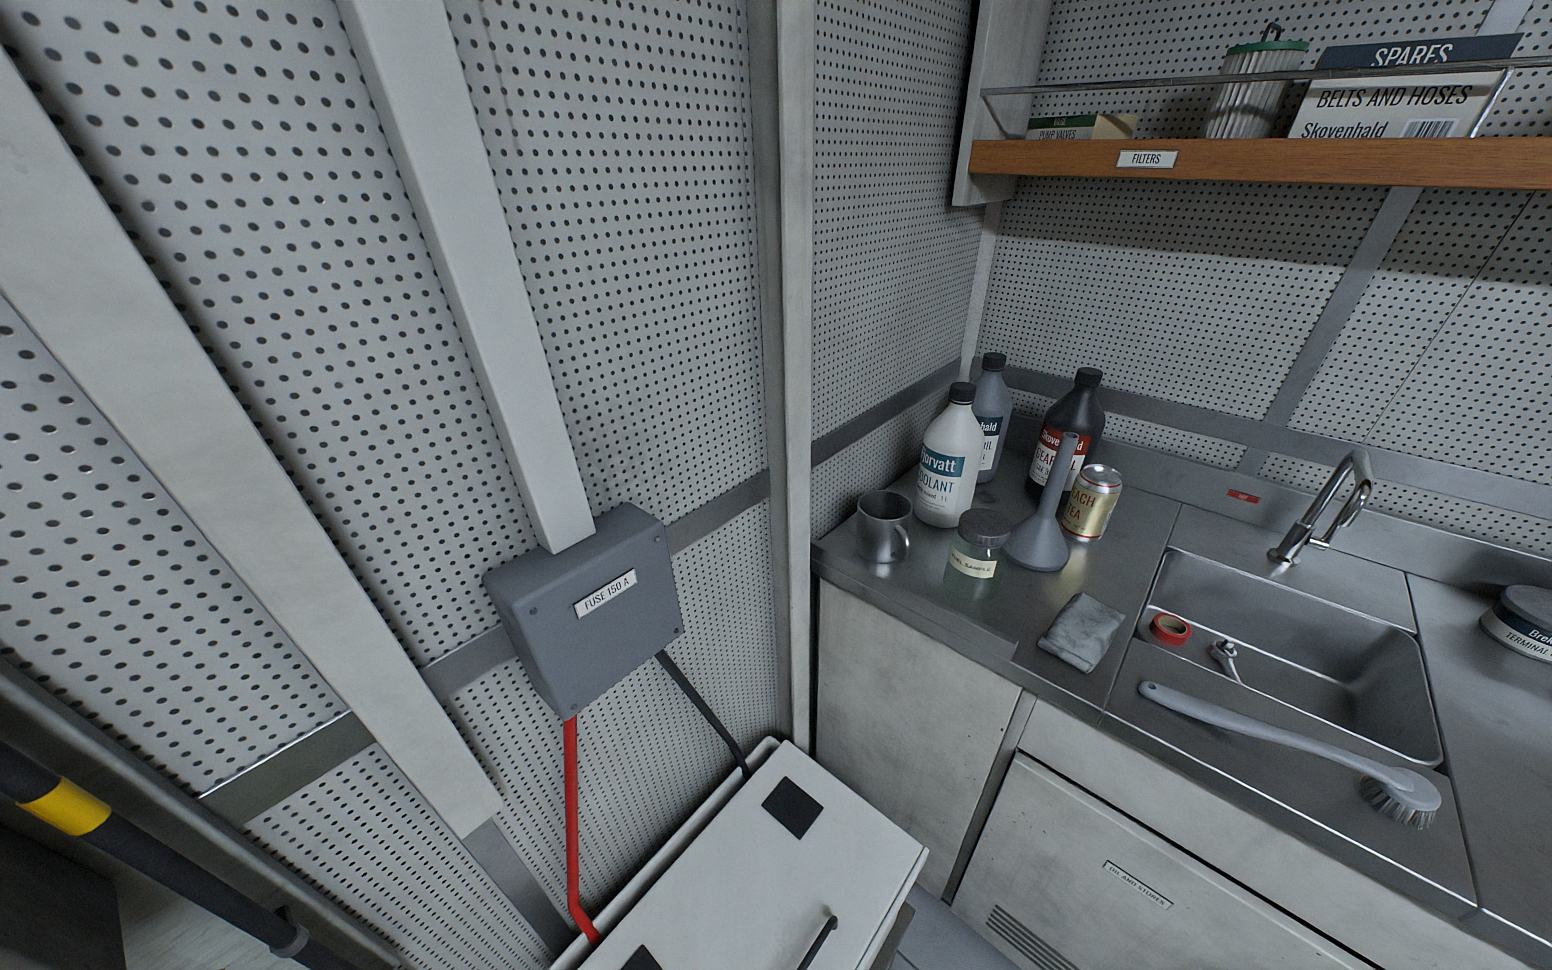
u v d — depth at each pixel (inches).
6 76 7.46
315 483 13.11
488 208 12.88
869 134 24.48
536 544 18.60
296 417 12.38
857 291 28.28
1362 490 24.33
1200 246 31.11
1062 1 30.16
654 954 25.85
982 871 37.06
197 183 10.05
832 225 24.76
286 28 10.21
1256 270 30.05
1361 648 29.05
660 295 18.87
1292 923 23.47
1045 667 25.31
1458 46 19.23
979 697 29.34
